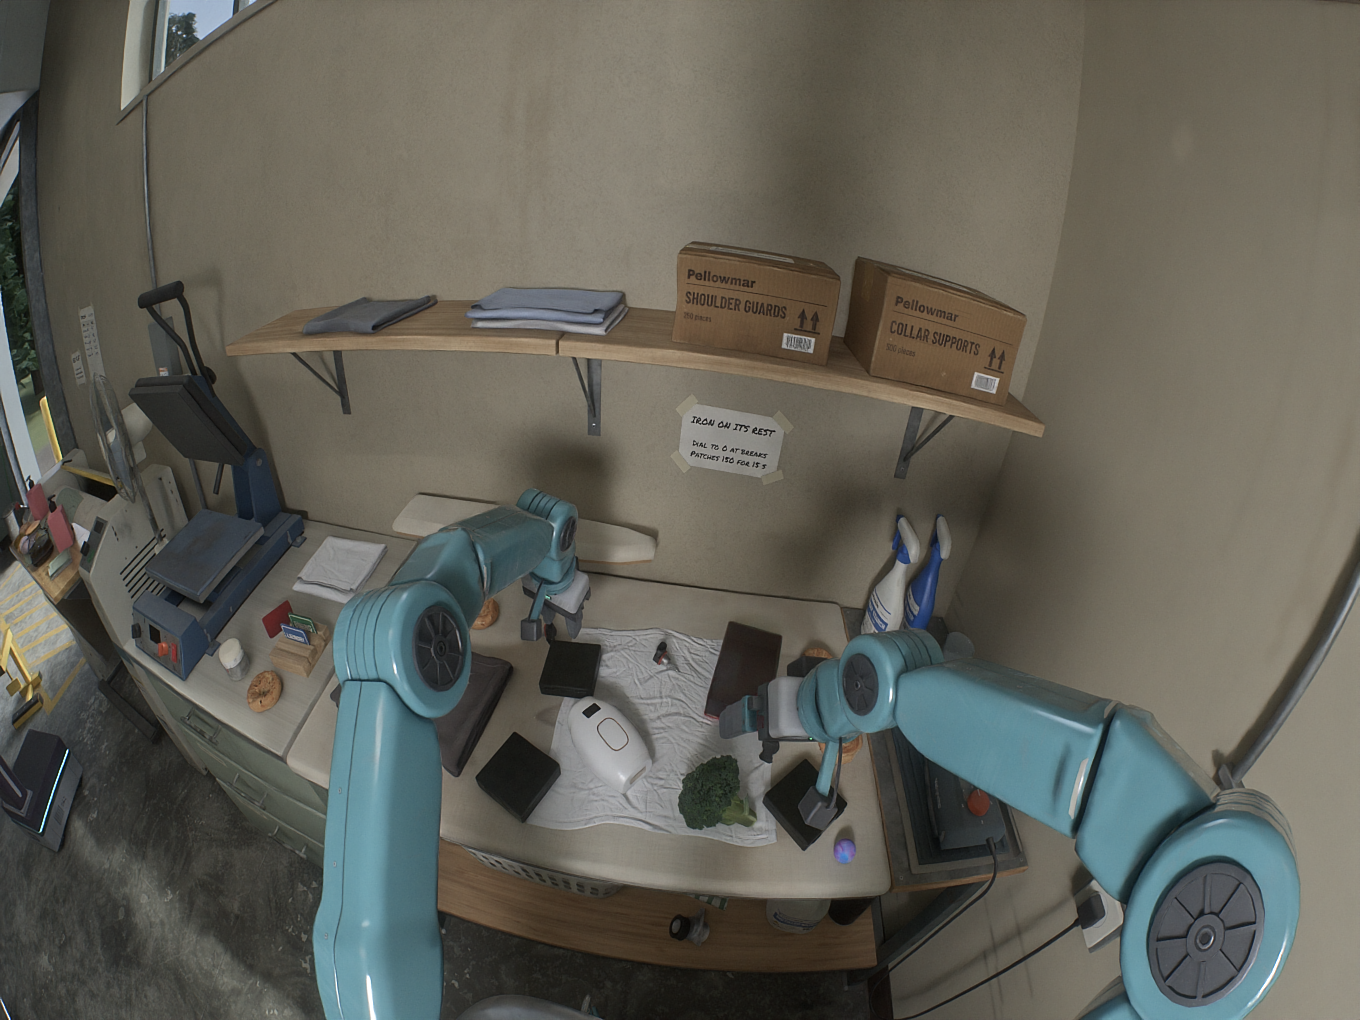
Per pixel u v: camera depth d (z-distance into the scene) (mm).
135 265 782
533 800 681
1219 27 197
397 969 217
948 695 270
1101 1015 107
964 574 1094
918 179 721
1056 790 186
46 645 1120
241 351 694
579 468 1048
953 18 562
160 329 853
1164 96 362
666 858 659
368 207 788
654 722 852
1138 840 132
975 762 242
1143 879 117
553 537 577
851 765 805
